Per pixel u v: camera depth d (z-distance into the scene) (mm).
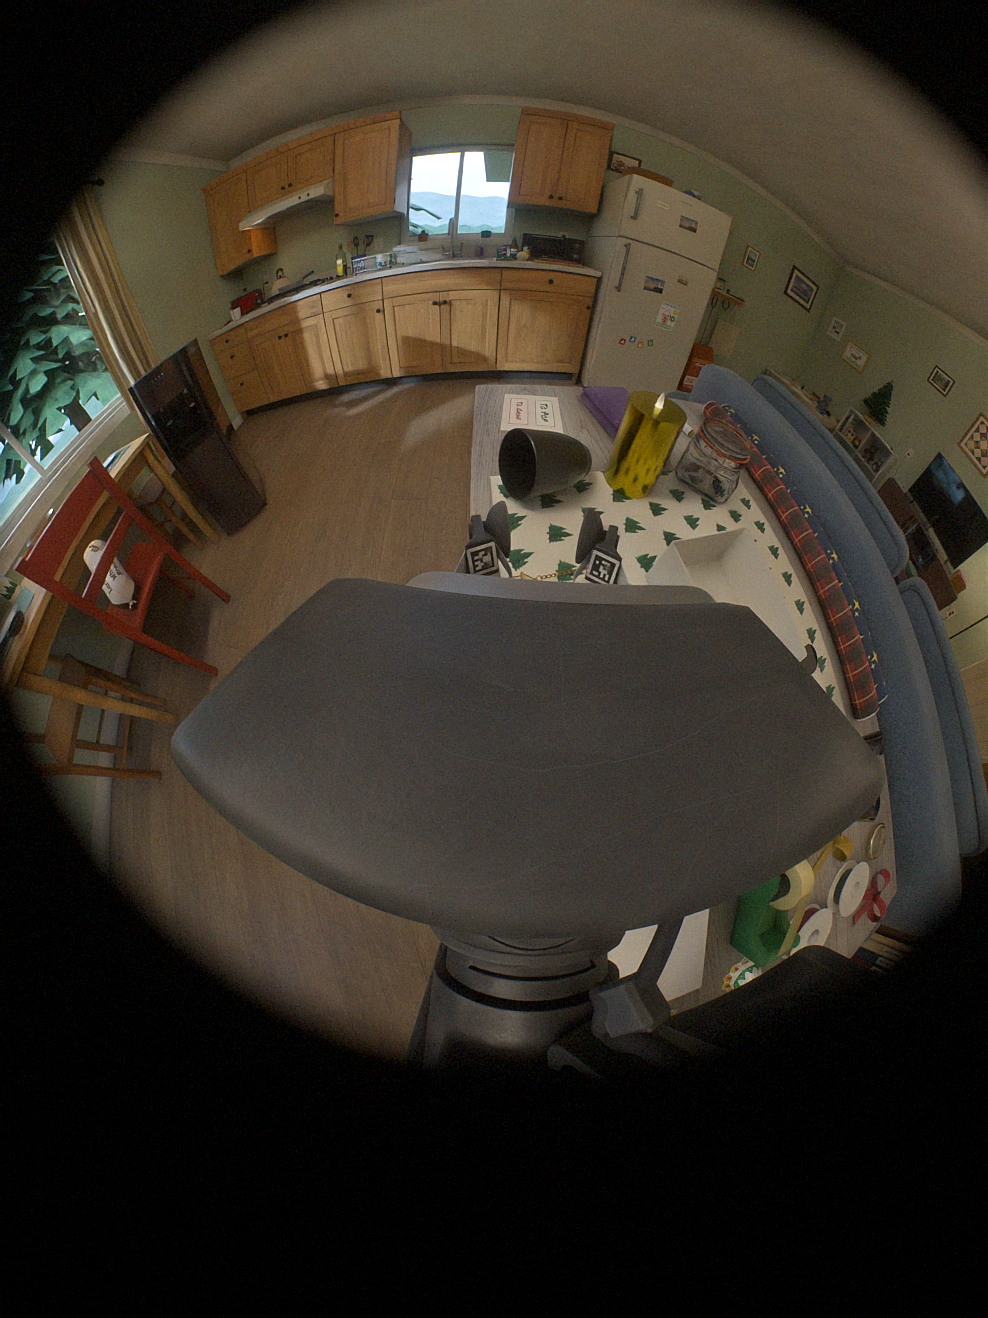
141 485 520
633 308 1516
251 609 779
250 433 1466
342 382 1683
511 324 1663
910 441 1209
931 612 191
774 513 425
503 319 1621
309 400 1757
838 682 227
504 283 1418
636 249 1180
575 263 1380
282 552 979
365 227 1148
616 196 987
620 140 800
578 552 190
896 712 147
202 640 590
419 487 1313
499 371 2018
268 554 954
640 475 359
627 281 1362
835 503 381
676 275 1309
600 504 379
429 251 1482
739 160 646
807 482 439
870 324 1273
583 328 1741
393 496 1262
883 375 1358
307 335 1297
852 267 1100
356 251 1290
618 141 810
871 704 163
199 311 652
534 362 1919
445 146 782
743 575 298
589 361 1885
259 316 1000
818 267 1389
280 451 1370
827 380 2198
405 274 1222
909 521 1205
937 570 814
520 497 342
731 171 833
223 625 682
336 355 1503
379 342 1542
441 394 1851
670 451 337
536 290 1486
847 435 1945
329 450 1411
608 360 1825
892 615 227
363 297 1252
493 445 428
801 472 453
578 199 1130
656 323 1604
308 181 512
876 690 178
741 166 712
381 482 1305
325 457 1373
